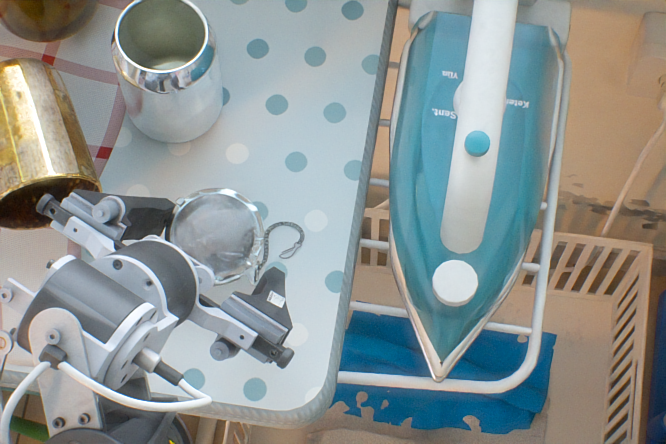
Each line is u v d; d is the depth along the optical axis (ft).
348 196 3.186
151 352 2.481
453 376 5.895
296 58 3.296
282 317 2.842
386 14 3.335
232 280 3.035
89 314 2.401
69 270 2.442
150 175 3.206
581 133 4.859
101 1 3.344
